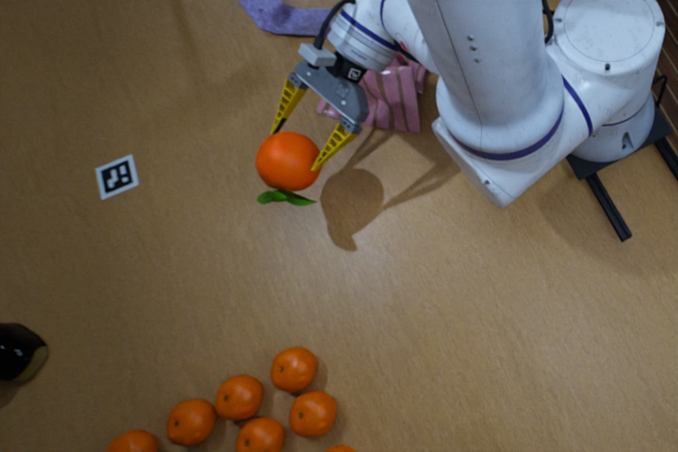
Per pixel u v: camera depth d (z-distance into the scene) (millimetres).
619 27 754
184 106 1060
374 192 1002
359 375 899
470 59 485
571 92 739
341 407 883
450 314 931
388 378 897
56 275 953
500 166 700
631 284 947
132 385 894
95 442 867
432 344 915
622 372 900
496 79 524
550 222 983
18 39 1110
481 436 869
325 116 1052
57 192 1003
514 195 757
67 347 914
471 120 628
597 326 924
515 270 955
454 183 1007
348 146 1032
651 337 918
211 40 1108
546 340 917
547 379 897
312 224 982
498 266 957
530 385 894
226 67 1088
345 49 802
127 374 900
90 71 1085
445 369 902
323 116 1052
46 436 870
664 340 917
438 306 935
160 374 900
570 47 744
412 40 721
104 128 1045
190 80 1078
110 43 1106
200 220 985
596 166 990
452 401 886
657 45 747
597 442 866
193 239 974
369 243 971
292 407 845
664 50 2153
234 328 924
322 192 1002
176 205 994
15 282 949
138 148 1031
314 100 1063
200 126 1046
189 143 1034
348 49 802
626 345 914
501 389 892
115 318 929
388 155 1026
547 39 747
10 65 1090
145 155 1026
